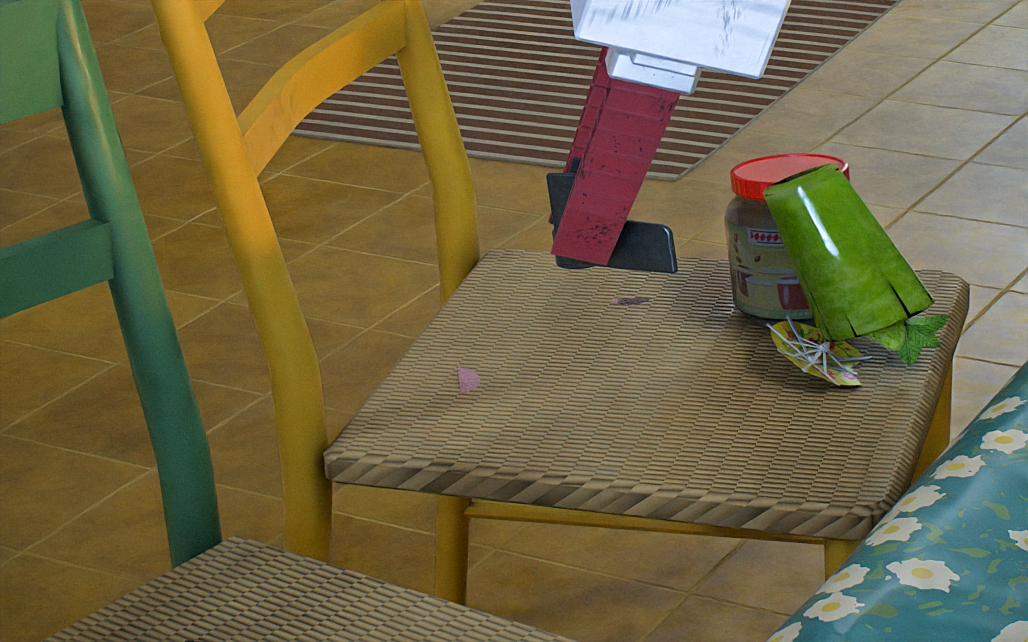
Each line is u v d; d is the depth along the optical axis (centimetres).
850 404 179.8
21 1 149.7
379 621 154.1
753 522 167.7
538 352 190.3
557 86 373.8
